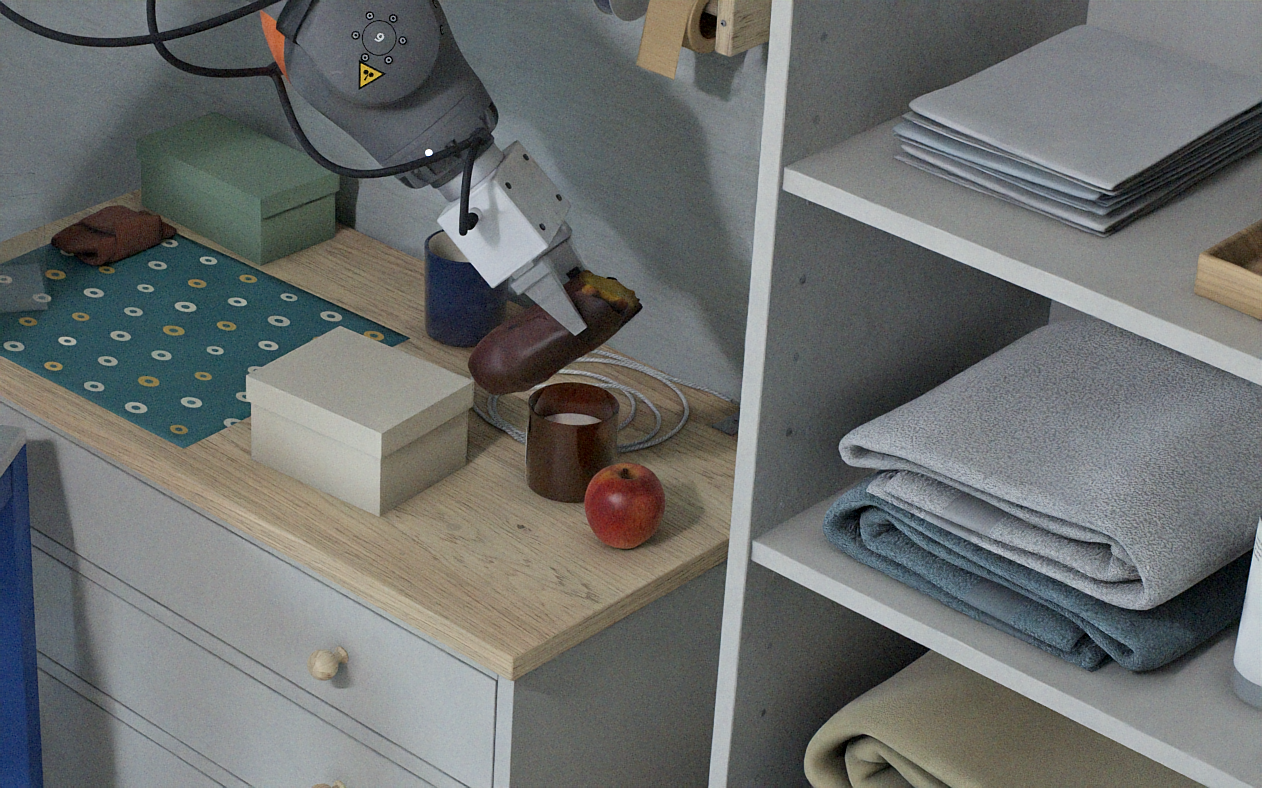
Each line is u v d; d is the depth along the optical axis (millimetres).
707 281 2877
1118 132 2175
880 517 2313
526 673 2547
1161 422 2286
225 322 3005
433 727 2638
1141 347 2400
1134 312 2020
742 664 2413
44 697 3080
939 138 2188
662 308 2932
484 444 2808
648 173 2883
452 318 2949
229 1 3235
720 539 2671
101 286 3069
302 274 3098
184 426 2828
